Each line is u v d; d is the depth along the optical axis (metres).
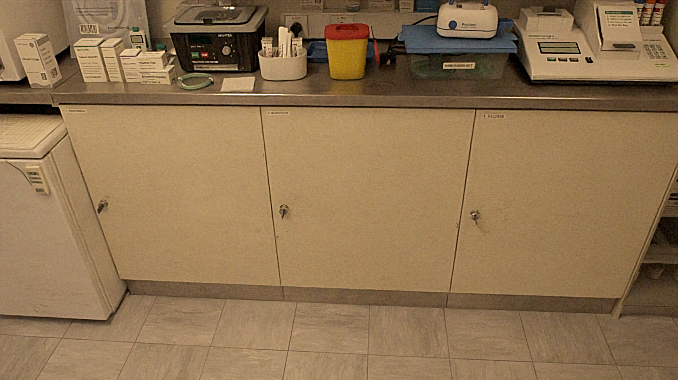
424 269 1.970
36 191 1.669
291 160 1.736
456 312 2.100
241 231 1.932
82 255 1.860
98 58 1.659
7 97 1.663
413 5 1.884
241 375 1.878
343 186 1.780
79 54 1.652
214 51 1.676
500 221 1.814
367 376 1.862
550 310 2.083
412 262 1.955
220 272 2.063
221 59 1.690
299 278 2.048
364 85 1.627
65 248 1.832
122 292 2.166
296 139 1.688
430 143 1.659
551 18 1.678
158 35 2.071
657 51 1.604
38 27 1.761
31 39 1.586
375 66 1.757
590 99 1.516
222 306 2.157
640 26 1.660
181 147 1.740
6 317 2.128
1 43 1.605
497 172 1.701
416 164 1.708
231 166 1.768
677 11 1.648
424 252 1.922
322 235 1.913
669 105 1.507
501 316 2.077
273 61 1.630
